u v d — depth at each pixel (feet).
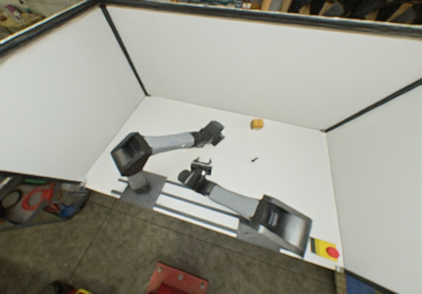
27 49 1.340
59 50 1.574
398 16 2.325
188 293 3.478
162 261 3.848
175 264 3.814
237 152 2.640
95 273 3.734
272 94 2.398
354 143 2.194
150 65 2.564
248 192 2.277
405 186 1.497
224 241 4.064
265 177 2.398
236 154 2.619
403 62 1.528
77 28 1.672
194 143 1.593
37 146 1.651
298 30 1.528
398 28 1.275
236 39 1.778
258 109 2.829
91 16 1.775
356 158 2.092
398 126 1.718
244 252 3.933
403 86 1.738
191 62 2.267
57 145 1.858
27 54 1.350
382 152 1.795
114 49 2.230
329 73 1.839
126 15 1.884
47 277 3.701
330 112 2.403
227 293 3.526
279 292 3.528
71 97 1.842
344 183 2.151
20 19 4.393
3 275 3.727
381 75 1.696
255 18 1.492
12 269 3.787
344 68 1.738
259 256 3.887
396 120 1.757
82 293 3.420
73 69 1.764
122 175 1.136
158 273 3.687
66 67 1.687
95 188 2.327
